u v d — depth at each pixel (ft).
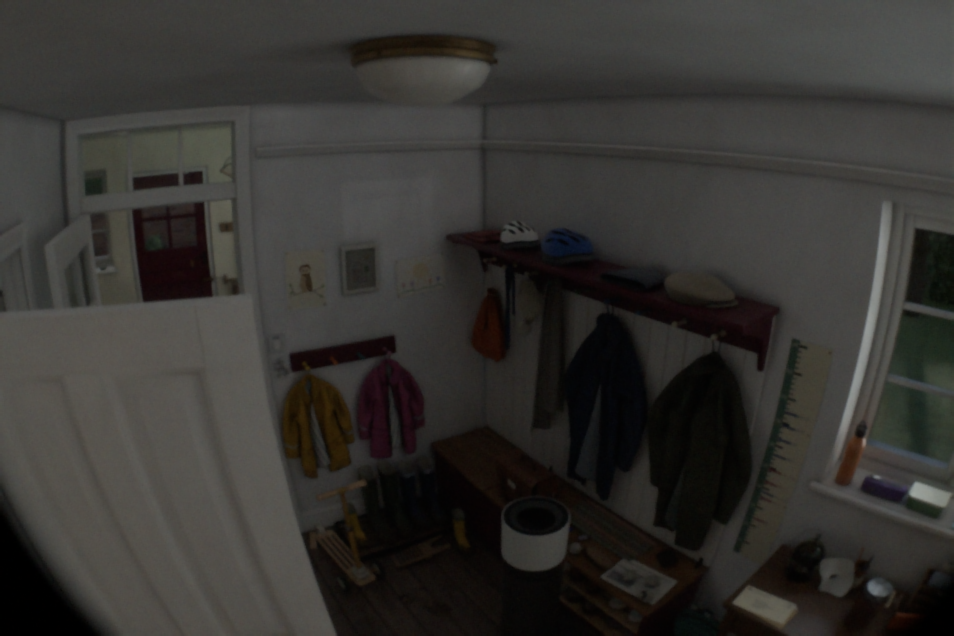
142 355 2.391
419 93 3.063
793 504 5.045
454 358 10.156
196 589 2.642
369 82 3.053
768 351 5.419
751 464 5.343
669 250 6.603
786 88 4.369
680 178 6.351
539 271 8.667
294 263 8.109
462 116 9.483
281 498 2.892
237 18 2.015
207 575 2.678
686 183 6.283
